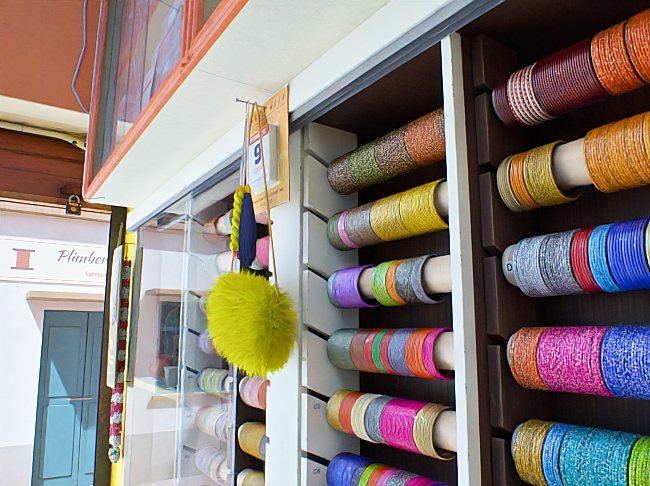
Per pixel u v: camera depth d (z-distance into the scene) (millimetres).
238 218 824
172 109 940
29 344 5528
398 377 825
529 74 532
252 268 1103
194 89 862
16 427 5346
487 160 569
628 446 425
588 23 570
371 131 894
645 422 509
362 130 890
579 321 580
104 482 1811
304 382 783
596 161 461
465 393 517
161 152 1169
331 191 856
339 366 788
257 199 898
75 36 1677
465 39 602
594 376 446
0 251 5479
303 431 772
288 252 856
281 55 755
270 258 918
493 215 557
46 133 1782
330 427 790
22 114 1658
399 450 807
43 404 5625
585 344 457
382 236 736
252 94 881
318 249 824
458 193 553
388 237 733
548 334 497
